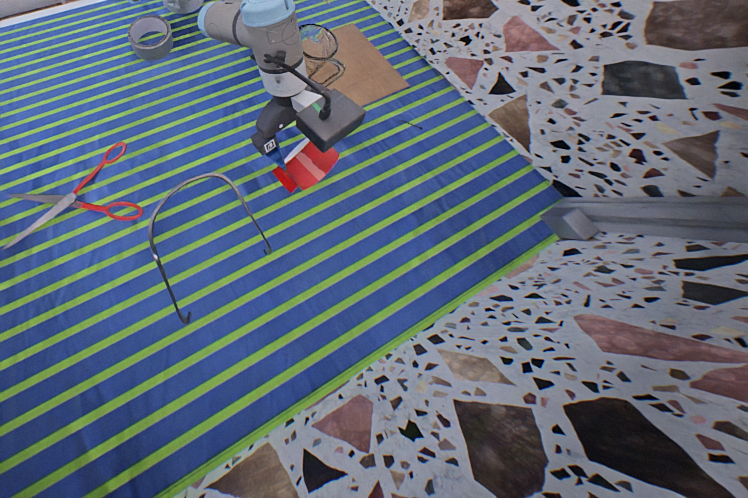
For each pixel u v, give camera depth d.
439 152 0.501
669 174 0.351
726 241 0.307
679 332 0.245
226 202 0.456
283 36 0.280
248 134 0.521
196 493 0.289
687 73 0.316
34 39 0.653
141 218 0.443
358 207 0.451
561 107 0.428
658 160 0.355
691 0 0.300
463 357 0.308
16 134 0.522
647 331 0.256
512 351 0.291
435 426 0.255
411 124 0.528
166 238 0.428
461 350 0.317
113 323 0.373
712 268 0.286
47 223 0.439
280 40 0.282
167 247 0.421
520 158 0.495
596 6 0.364
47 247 0.421
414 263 0.409
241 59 0.619
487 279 0.399
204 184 0.472
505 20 0.459
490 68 0.502
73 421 0.325
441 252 0.417
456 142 0.511
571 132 0.426
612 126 0.384
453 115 0.542
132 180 0.475
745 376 0.202
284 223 0.439
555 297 0.331
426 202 0.455
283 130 0.525
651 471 0.179
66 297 0.388
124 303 0.385
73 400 0.334
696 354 0.226
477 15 0.495
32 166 0.489
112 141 0.514
